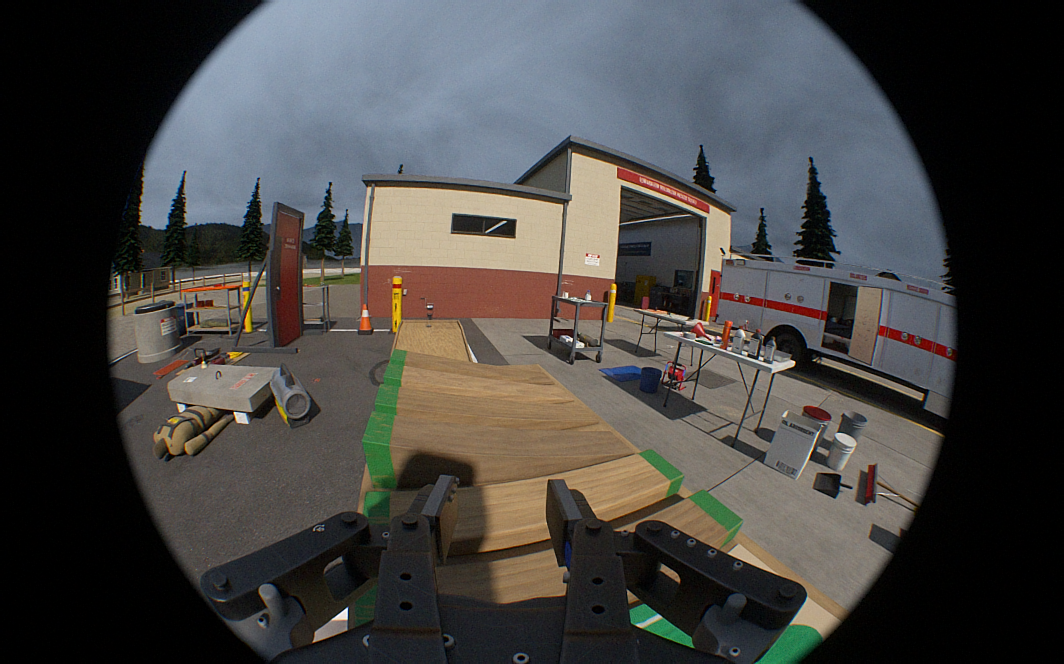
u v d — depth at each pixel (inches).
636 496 13.24
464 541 10.03
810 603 3.96
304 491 42.19
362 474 53.57
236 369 67.70
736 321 206.15
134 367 41.42
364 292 229.82
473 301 270.26
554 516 3.72
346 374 108.12
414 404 18.72
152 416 30.45
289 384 62.13
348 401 85.92
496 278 273.19
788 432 55.62
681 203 334.20
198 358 75.94
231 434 47.97
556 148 287.69
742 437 77.65
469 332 210.20
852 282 104.82
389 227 227.88
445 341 151.94
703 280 376.40
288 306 135.46
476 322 251.57
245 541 22.84
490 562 8.85
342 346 145.58
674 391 120.43
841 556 19.97
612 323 306.45
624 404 105.99
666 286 527.07
